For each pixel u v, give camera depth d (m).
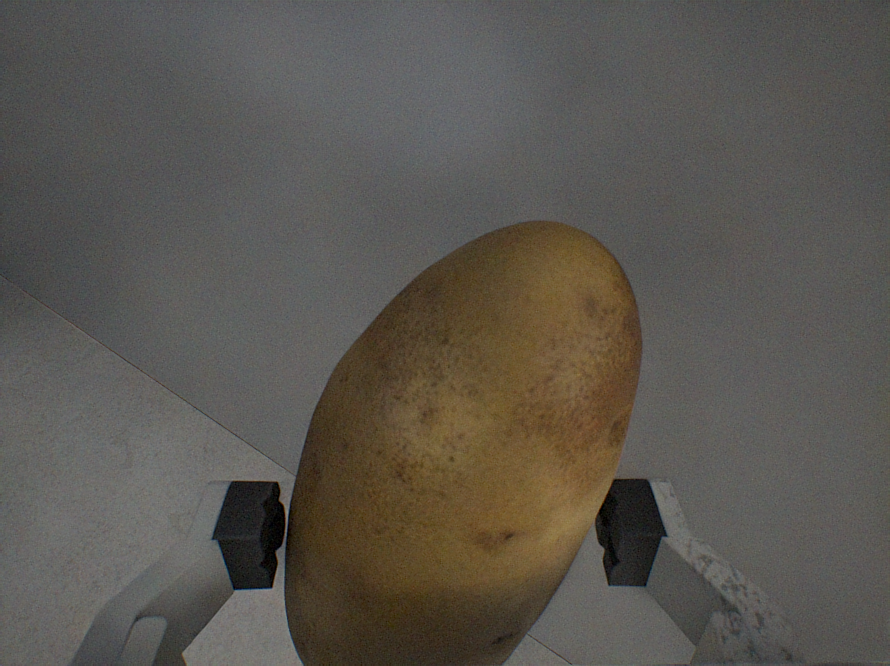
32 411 0.512
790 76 0.120
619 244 0.169
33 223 0.435
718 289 0.161
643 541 0.133
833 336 0.152
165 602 0.121
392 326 0.117
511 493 0.112
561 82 0.147
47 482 0.479
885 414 0.159
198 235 0.306
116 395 0.525
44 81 0.288
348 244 0.240
